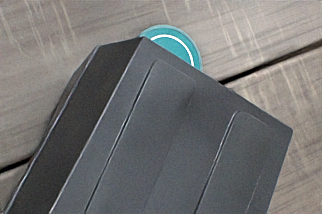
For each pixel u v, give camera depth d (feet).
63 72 0.882
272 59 0.998
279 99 0.989
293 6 1.020
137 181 0.655
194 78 0.695
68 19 0.893
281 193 0.971
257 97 0.977
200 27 0.960
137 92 0.671
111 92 0.664
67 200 0.633
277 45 1.001
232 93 0.708
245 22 0.987
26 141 0.853
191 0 0.961
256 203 0.701
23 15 0.873
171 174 0.672
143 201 0.655
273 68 0.994
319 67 1.021
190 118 0.687
